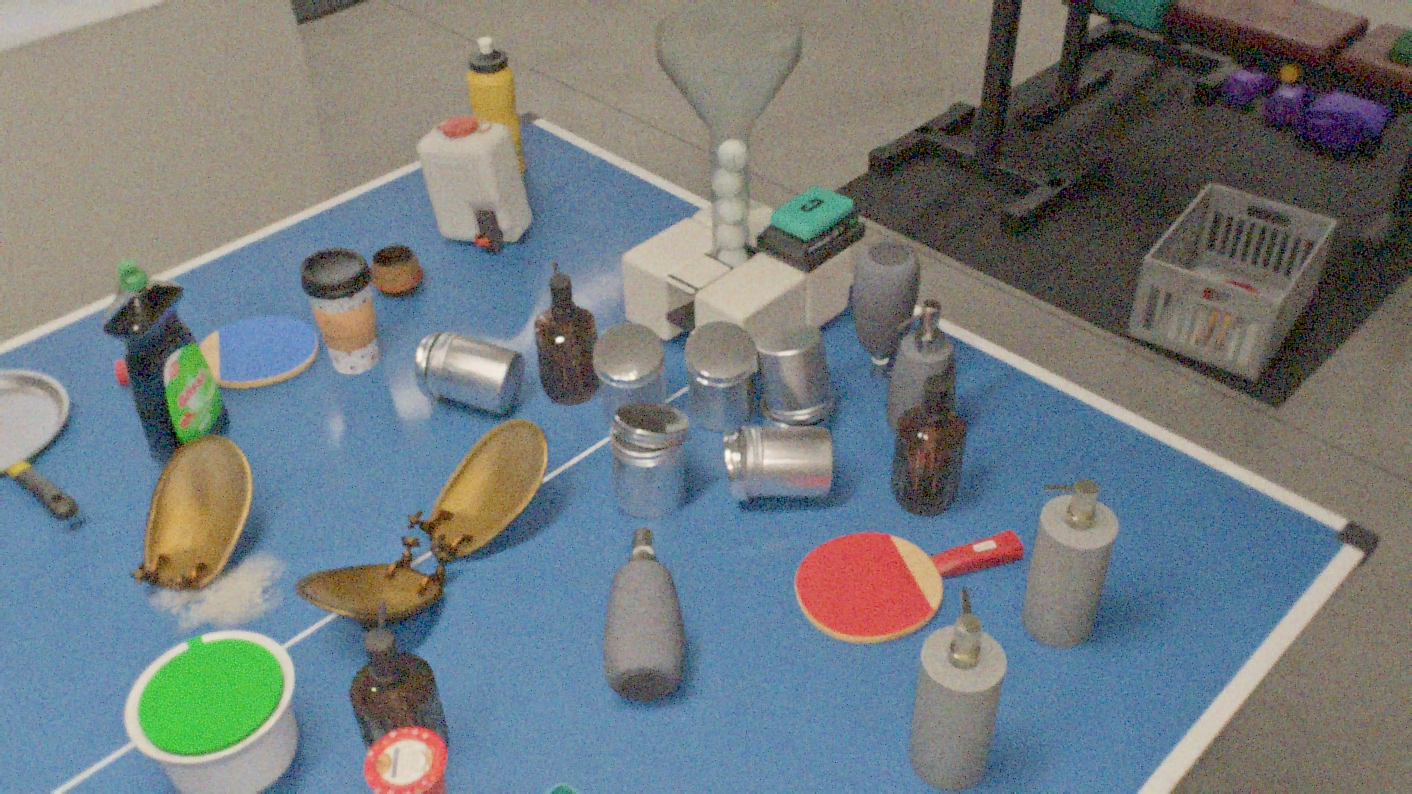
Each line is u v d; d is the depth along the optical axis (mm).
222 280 1922
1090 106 3906
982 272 3246
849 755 1267
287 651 1378
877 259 1589
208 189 2674
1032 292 3167
